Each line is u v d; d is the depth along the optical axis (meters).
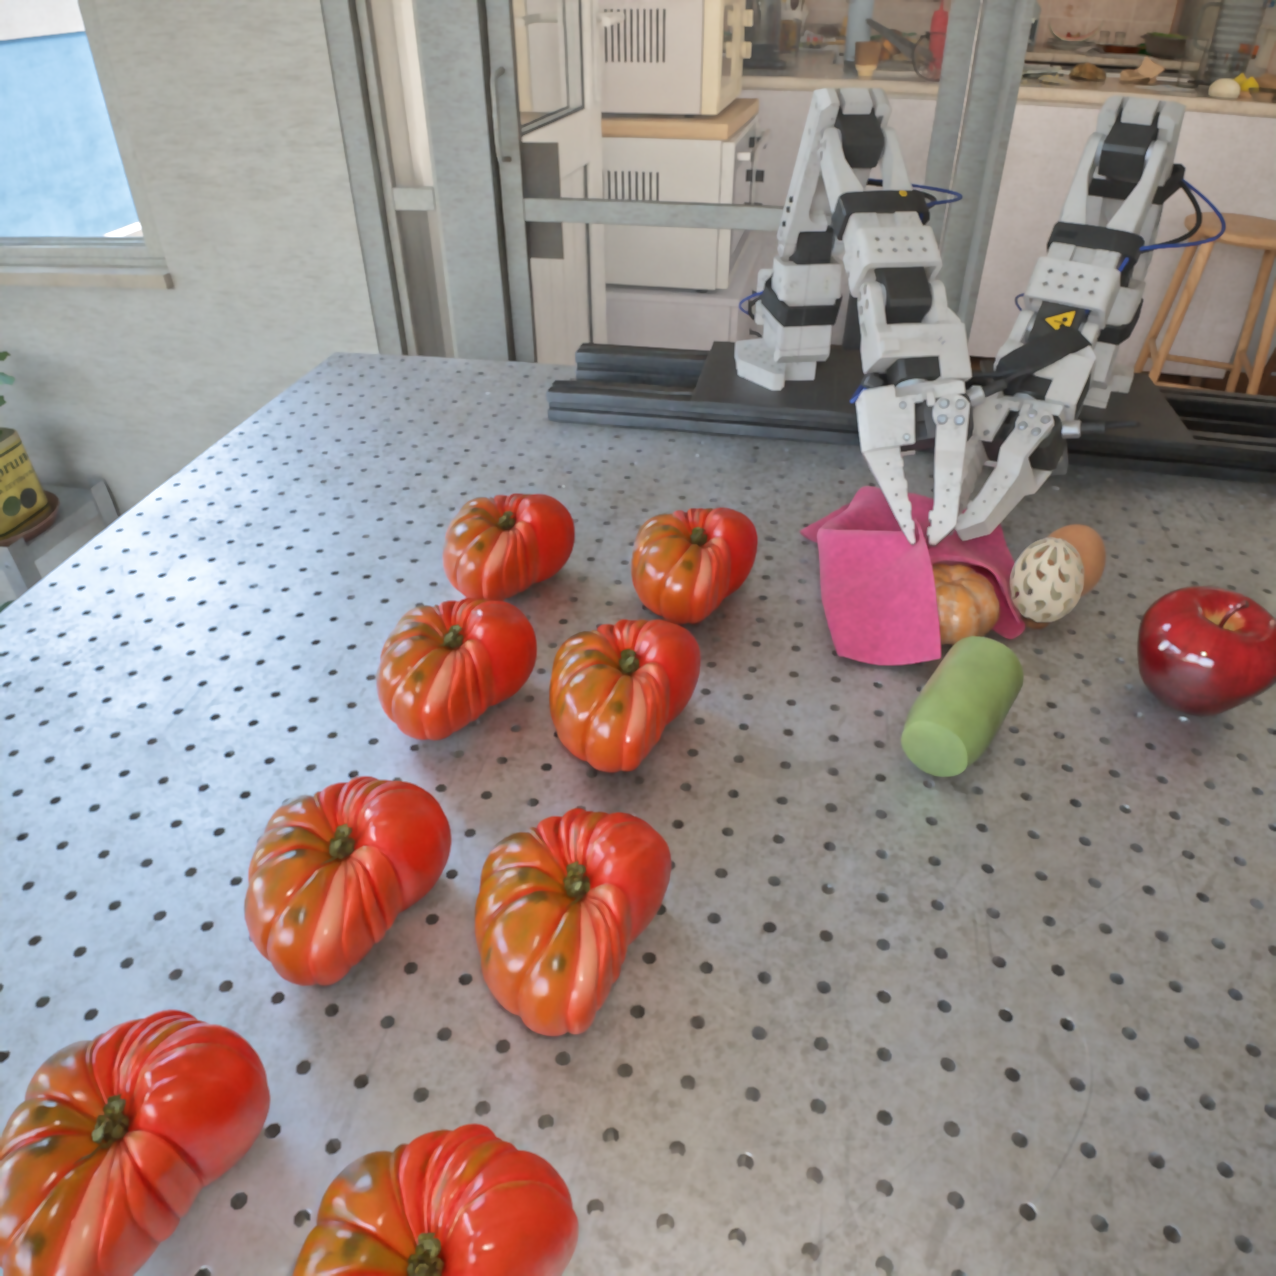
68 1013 0.357
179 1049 0.287
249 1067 0.296
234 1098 0.288
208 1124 0.281
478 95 1.026
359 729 0.494
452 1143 0.271
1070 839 0.427
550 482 0.726
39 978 0.369
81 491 1.518
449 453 0.771
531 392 0.879
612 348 0.894
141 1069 0.283
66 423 1.463
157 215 1.201
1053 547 0.527
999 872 0.412
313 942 0.335
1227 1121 0.317
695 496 0.705
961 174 0.967
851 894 0.404
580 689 0.438
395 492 0.716
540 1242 0.247
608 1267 0.285
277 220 1.170
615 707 0.428
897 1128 0.320
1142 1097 0.332
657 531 0.554
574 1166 0.311
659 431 0.803
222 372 1.336
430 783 0.462
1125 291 0.670
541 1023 0.322
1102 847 0.423
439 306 1.329
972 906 0.398
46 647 0.556
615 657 0.465
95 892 0.406
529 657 0.499
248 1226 0.294
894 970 0.373
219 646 0.556
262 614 0.583
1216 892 0.400
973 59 0.924
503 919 0.333
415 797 0.380
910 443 0.542
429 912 0.398
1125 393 0.783
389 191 1.134
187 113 1.106
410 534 0.663
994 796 0.450
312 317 1.247
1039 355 0.560
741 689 0.519
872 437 0.547
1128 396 0.777
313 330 1.260
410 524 0.674
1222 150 2.383
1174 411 0.804
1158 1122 0.318
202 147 1.129
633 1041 0.349
